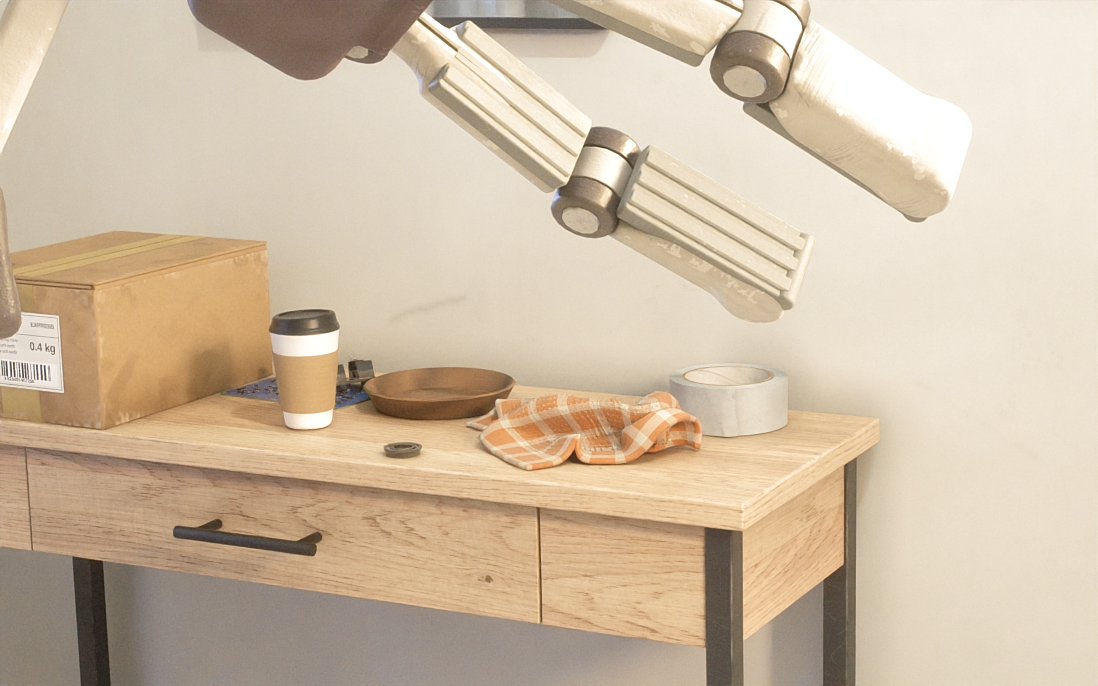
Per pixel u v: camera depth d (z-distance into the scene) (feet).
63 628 8.789
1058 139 6.667
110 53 8.173
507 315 7.627
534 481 6.376
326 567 6.821
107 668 8.569
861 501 7.167
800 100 1.160
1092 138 6.621
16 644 8.916
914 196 1.187
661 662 7.607
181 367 7.382
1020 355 6.842
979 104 6.755
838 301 7.076
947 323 6.928
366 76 7.703
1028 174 6.727
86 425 7.098
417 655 8.054
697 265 1.311
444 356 7.770
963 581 7.061
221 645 8.449
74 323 7.047
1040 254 6.756
